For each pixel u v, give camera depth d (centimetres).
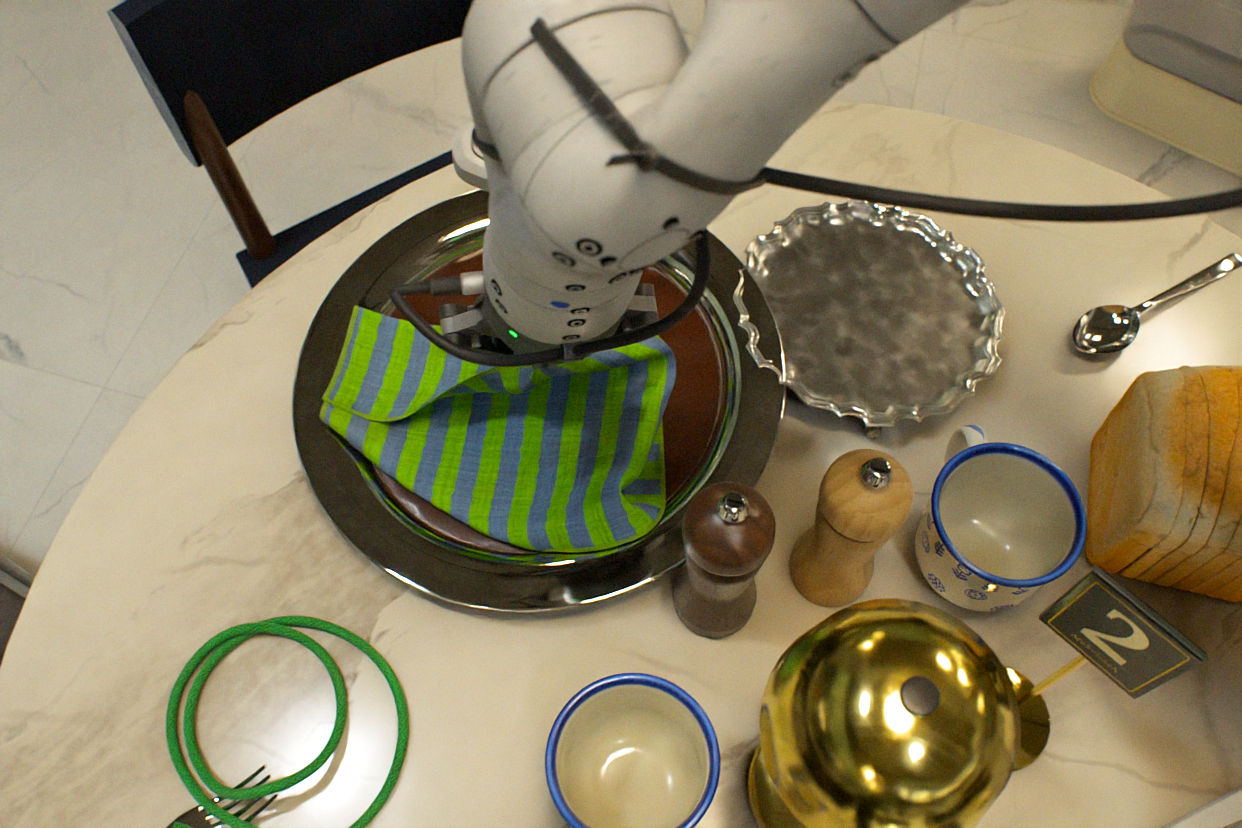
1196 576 62.2
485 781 60.9
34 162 189.1
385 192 120.3
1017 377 73.6
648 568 64.3
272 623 65.1
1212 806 57.3
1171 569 62.4
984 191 82.3
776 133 29.3
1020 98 189.6
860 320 73.8
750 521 53.1
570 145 29.1
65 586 67.7
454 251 78.7
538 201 30.3
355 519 66.9
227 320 78.1
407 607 66.4
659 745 60.7
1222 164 179.3
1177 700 61.7
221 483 71.2
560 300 42.0
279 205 181.5
